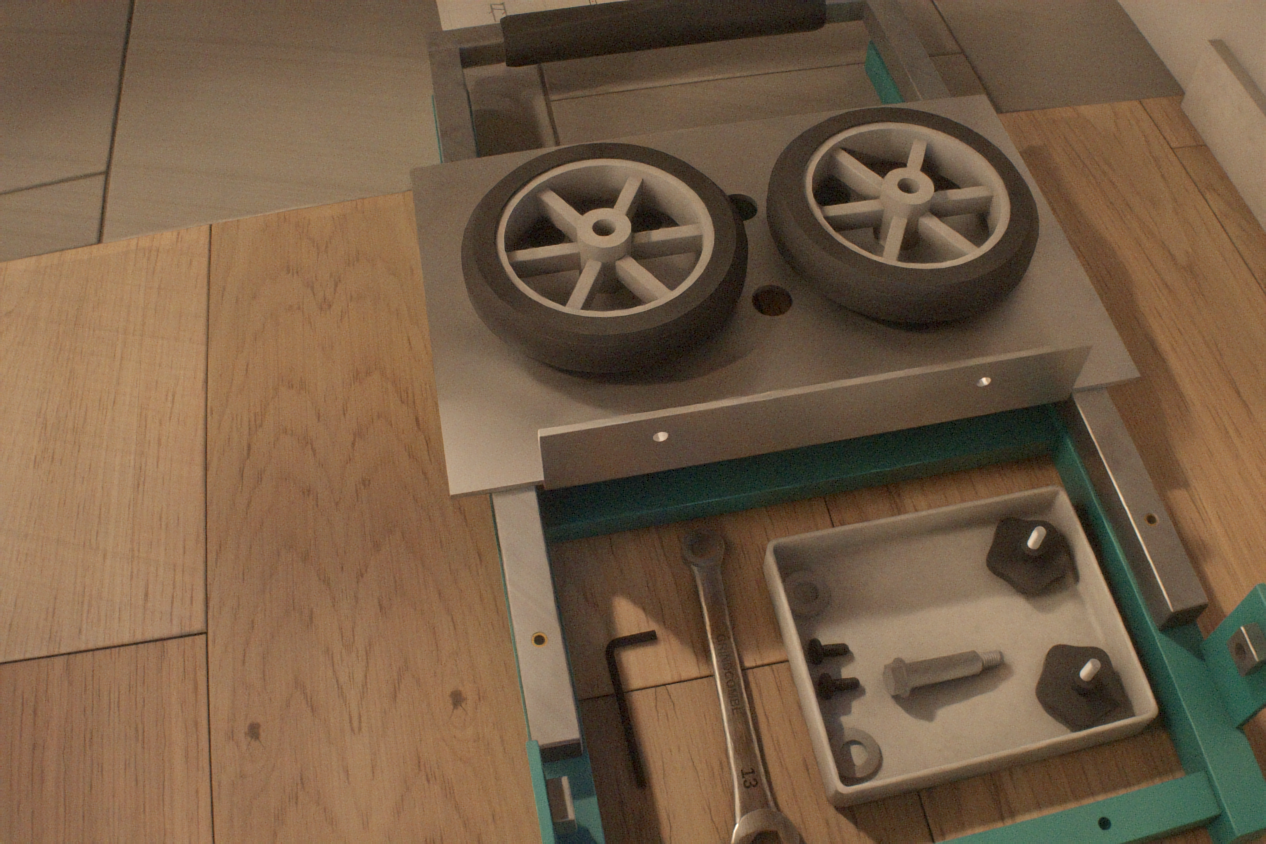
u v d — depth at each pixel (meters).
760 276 0.641
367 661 0.569
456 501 0.620
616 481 0.602
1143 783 0.527
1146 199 0.747
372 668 0.566
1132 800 0.503
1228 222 0.736
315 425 0.648
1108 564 0.582
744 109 0.793
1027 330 0.619
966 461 0.616
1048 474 0.626
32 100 0.816
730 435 0.561
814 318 0.624
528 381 0.602
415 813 0.526
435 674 0.565
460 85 0.740
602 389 0.599
